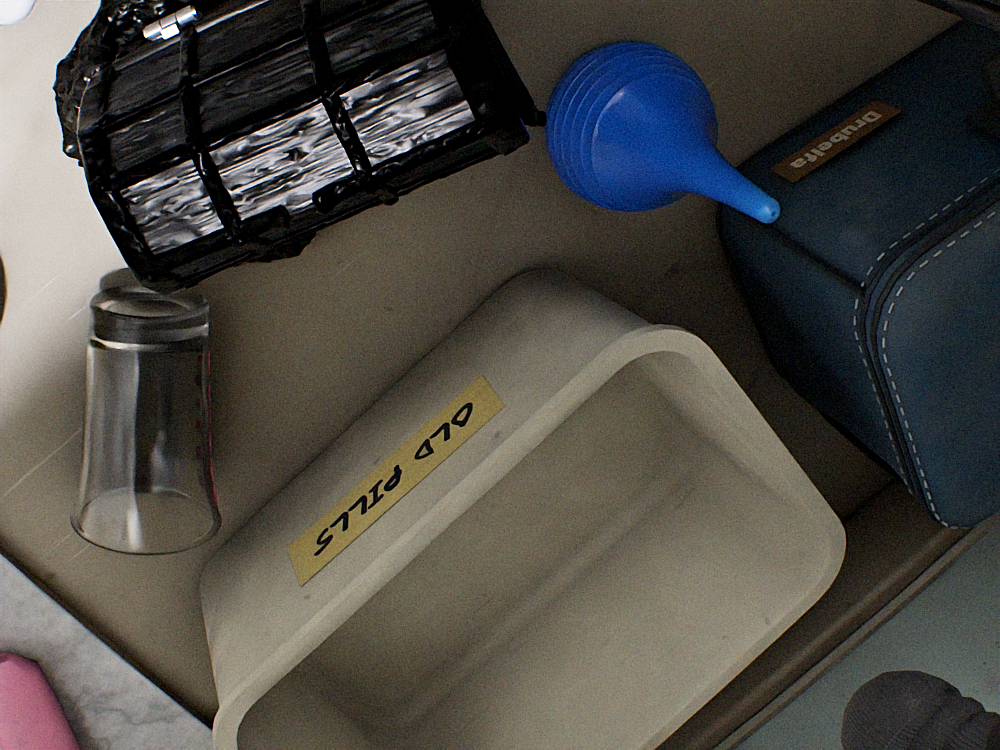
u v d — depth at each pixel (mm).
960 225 408
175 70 347
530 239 482
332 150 330
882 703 141
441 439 436
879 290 414
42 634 464
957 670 534
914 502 586
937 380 421
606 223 490
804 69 495
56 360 433
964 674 531
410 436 450
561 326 437
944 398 426
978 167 430
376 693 537
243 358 459
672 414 529
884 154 461
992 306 418
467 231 471
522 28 446
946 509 453
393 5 332
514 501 522
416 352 483
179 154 327
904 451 441
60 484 451
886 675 145
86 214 417
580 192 441
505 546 529
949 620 553
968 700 141
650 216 496
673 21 466
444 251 471
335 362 473
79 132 342
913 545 570
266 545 461
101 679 482
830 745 543
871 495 603
